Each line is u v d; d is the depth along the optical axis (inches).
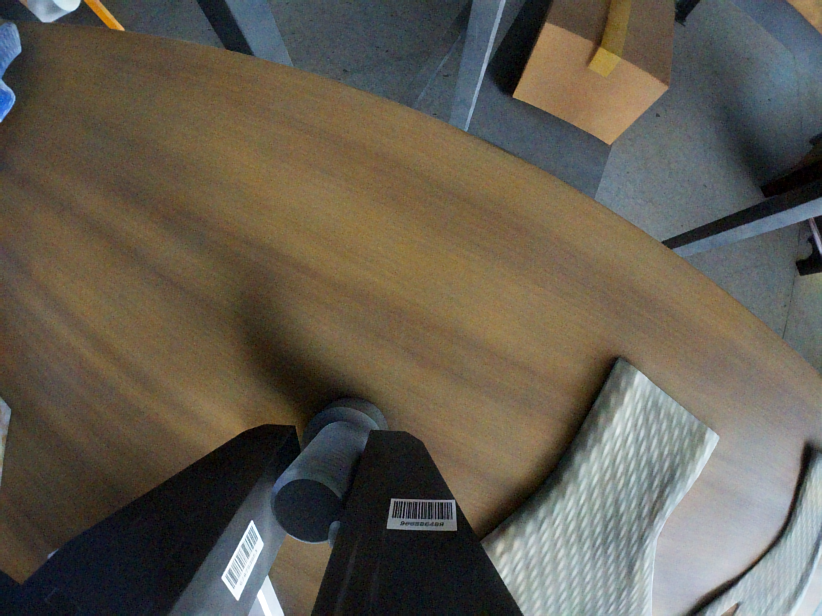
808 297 36.17
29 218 5.66
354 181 5.54
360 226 5.48
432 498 2.63
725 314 5.27
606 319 5.30
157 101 5.78
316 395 5.28
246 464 3.06
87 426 5.27
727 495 4.97
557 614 4.80
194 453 5.22
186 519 2.28
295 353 5.33
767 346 5.19
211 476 2.85
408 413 5.24
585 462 4.99
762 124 38.60
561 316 5.32
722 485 4.99
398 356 5.31
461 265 5.40
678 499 4.91
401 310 5.36
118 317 5.43
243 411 5.27
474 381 5.26
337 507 2.67
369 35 39.93
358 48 39.75
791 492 4.89
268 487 3.02
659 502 4.91
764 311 36.19
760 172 37.88
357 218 5.49
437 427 5.21
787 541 4.68
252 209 5.53
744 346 5.21
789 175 31.87
